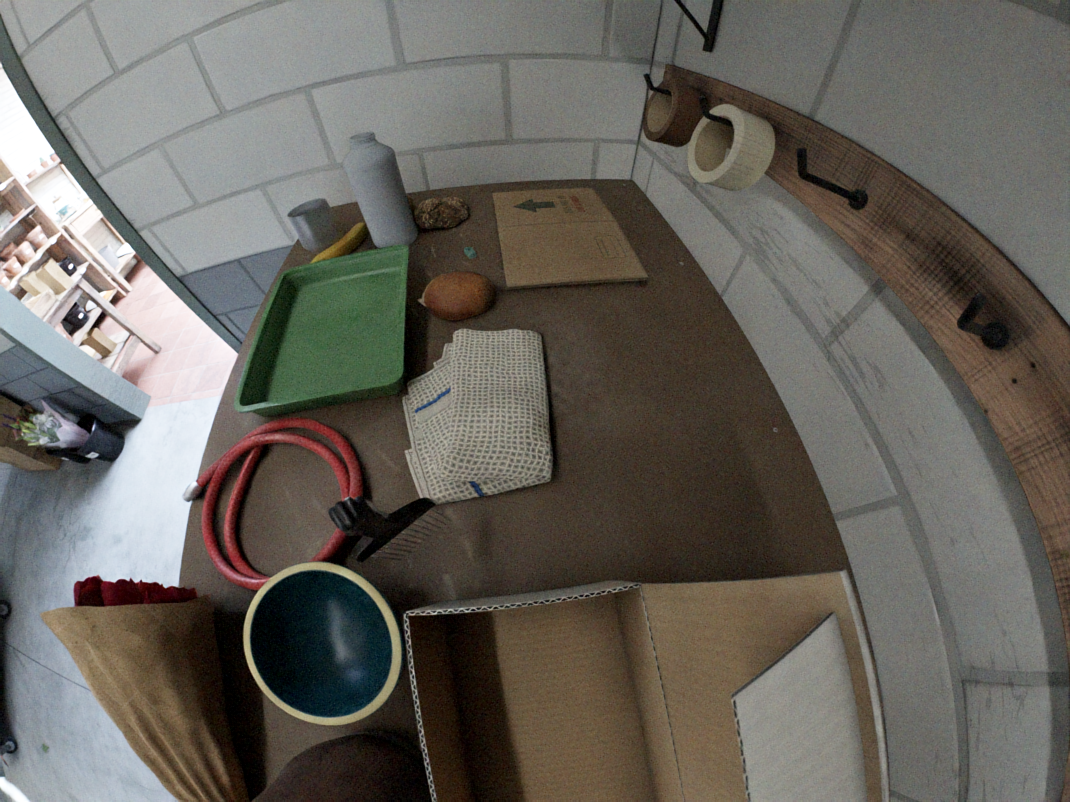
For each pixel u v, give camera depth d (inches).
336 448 15.07
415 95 20.88
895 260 8.40
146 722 5.07
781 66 10.03
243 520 13.02
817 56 8.11
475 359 16.15
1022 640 4.11
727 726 4.56
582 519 13.55
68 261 56.34
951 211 5.96
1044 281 4.18
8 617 24.95
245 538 12.60
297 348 18.13
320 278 20.86
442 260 22.30
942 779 4.11
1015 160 3.72
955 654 6.27
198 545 12.19
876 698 2.29
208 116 17.07
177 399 57.31
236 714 8.45
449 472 12.50
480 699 9.78
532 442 13.63
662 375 17.26
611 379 17.11
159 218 23.24
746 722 2.46
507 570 12.49
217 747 6.26
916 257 7.59
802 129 10.12
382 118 22.07
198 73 13.61
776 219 14.43
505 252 21.60
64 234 51.65
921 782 4.83
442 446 14.12
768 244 15.52
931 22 3.38
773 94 11.34
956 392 7.54
